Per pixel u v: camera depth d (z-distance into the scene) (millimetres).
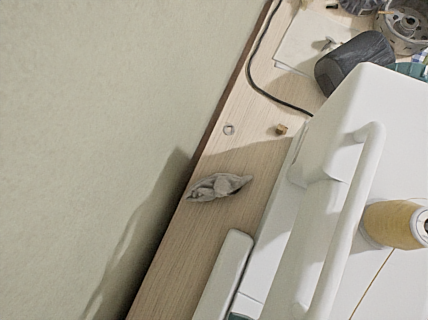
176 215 511
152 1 210
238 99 559
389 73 251
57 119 166
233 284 407
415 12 584
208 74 431
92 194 241
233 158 532
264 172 525
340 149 235
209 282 411
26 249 187
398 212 178
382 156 232
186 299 478
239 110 554
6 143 139
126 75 217
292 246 259
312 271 214
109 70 194
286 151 533
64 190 200
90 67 175
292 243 263
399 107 242
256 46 586
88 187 230
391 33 534
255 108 554
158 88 281
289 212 422
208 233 502
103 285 360
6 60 123
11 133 140
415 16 557
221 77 520
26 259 191
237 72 652
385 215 187
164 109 318
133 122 259
